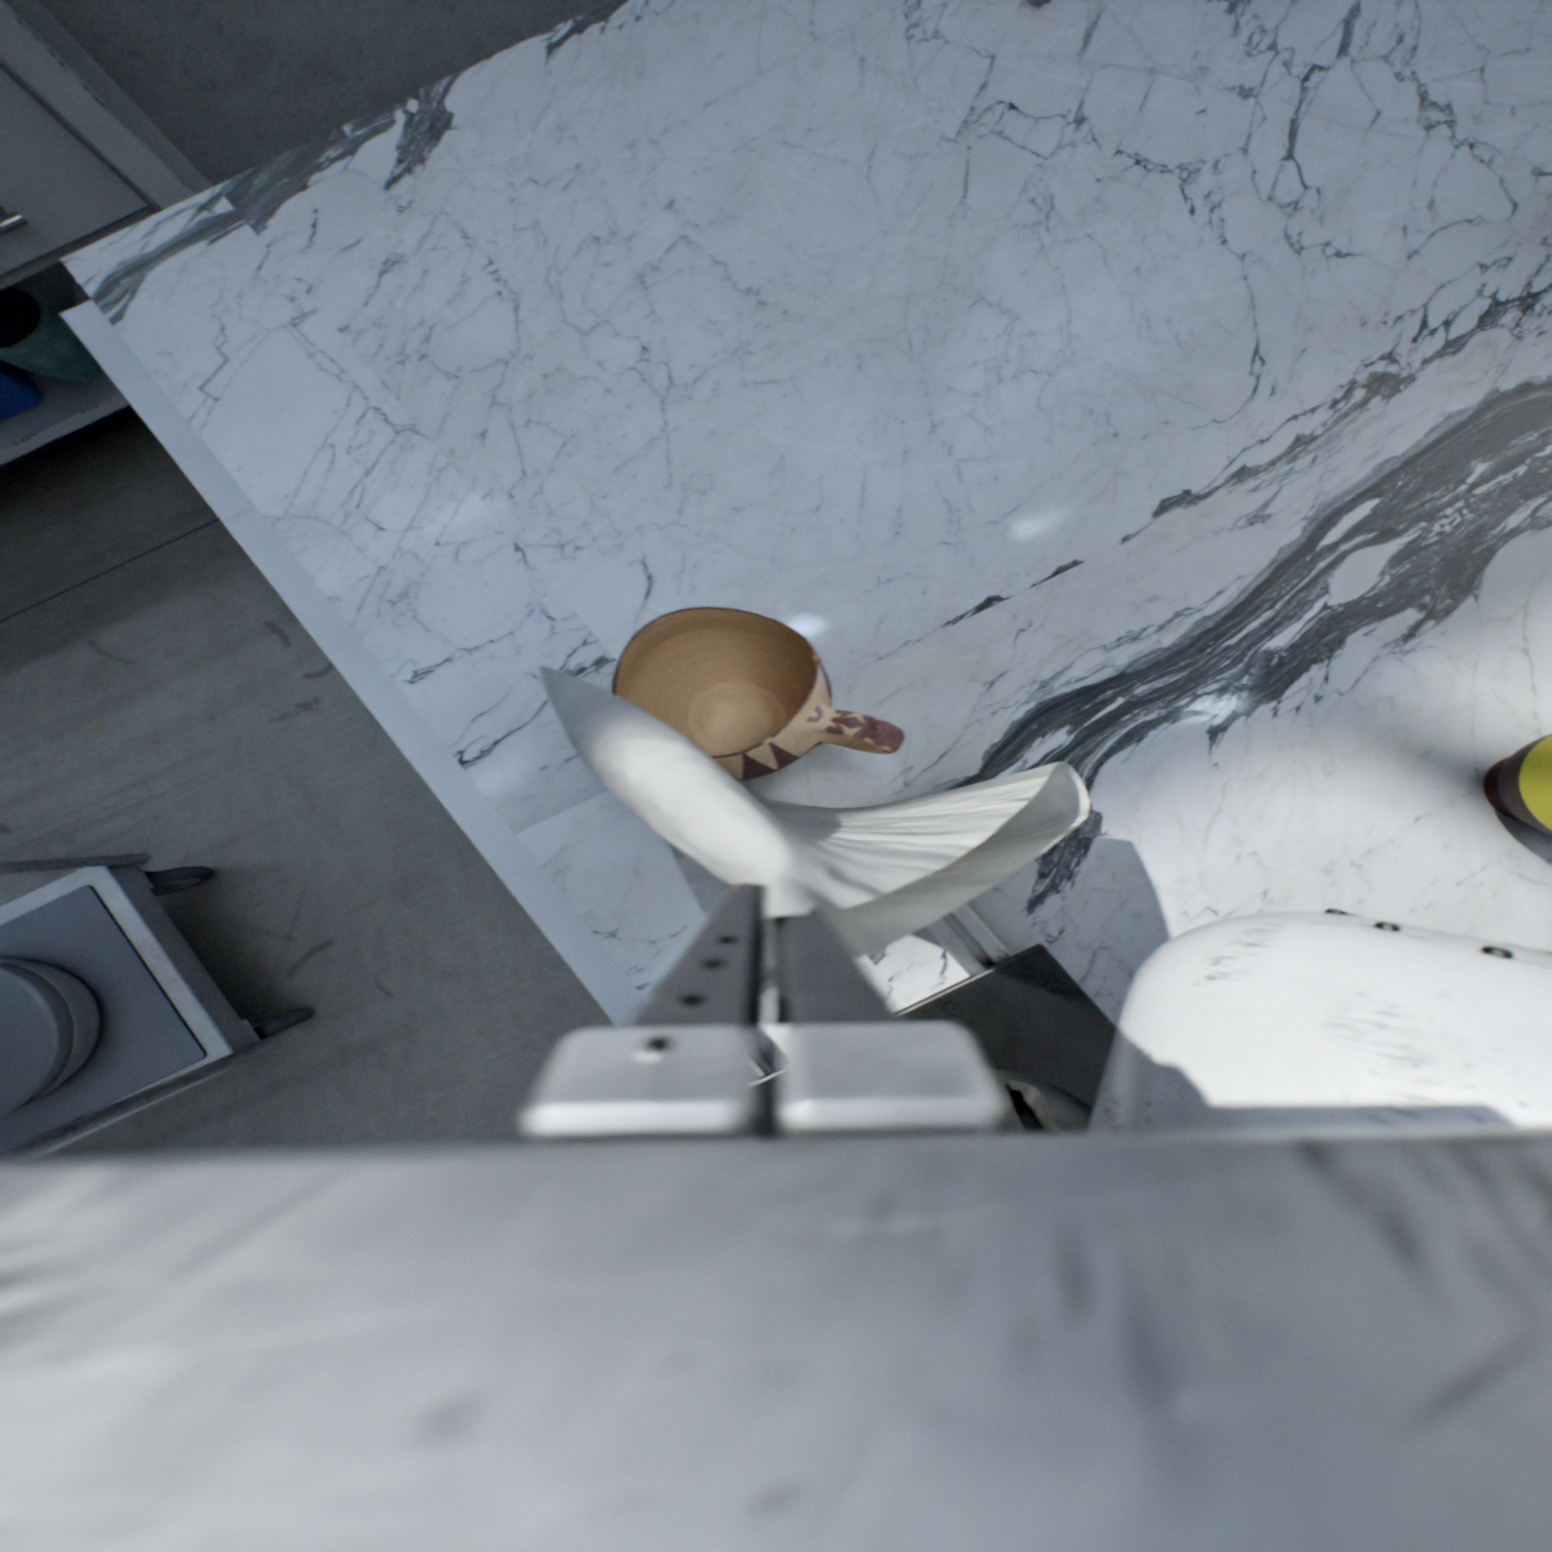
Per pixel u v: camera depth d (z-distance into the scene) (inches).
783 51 16.46
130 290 16.56
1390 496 14.56
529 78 16.70
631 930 14.28
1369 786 13.91
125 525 48.29
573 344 15.85
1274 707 14.18
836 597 14.88
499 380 15.83
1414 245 15.16
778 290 15.76
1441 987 4.34
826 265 15.77
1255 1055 4.65
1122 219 15.56
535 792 14.71
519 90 16.68
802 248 15.85
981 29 16.27
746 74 16.43
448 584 15.33
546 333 15.91
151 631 47.29
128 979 36.47
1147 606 14.54
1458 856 13.68
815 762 14.50
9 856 45.95
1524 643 14.08
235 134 41.54
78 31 34.98
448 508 15.54
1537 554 14.28
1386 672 14.15
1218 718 14.20
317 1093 43.24
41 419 41.02
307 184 16.66
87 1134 35.82
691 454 15.41
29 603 47.96
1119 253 15.47
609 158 16.35
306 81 40.72
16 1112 35.95
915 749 14.43
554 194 16.31
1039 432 15.08
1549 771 11.96
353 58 40.69
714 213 16.06
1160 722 14.25
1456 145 15.38
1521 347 14.79
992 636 14.62
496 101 16.68
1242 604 14.45
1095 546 14.74
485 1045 43.09
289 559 15.71
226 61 38.41
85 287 16.63
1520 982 4.27
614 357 15.76
